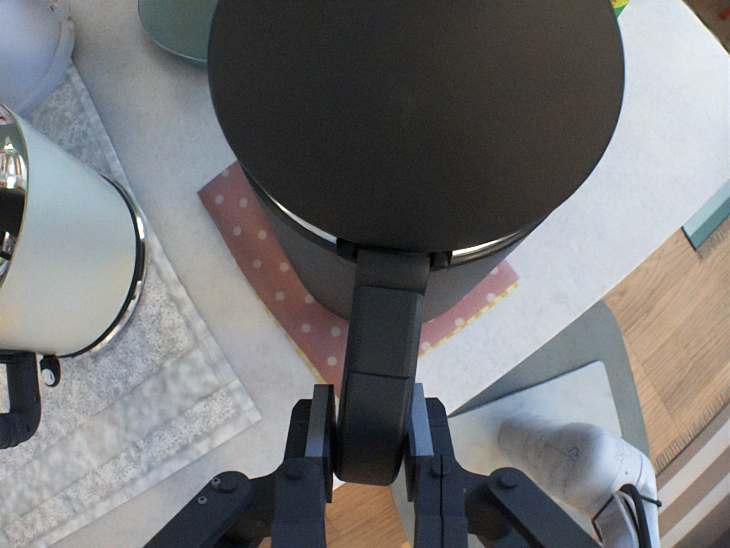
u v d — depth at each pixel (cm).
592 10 8.8
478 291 35.2
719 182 36.6
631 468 42.7
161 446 33.2
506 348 34.6
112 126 37.8
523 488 11.9
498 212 13.2
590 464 43.1
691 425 103.1
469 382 34.2
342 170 12.7
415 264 14.2
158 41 36.0
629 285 109.5
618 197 36.4
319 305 35.1
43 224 21.8
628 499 34.2
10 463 32.8
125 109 38.0
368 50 10.2
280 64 10.7
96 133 37.3
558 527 10.5
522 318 34.9
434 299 22.4
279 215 15.7
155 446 33.2
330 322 34.9
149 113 37.9
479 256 15.4
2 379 33.9
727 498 99.2
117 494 32.5
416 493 13.1
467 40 9.7
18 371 26.1
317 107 11.4
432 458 13.1
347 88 10.9
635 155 37.0
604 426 74.6
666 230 35.9
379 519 101.6
